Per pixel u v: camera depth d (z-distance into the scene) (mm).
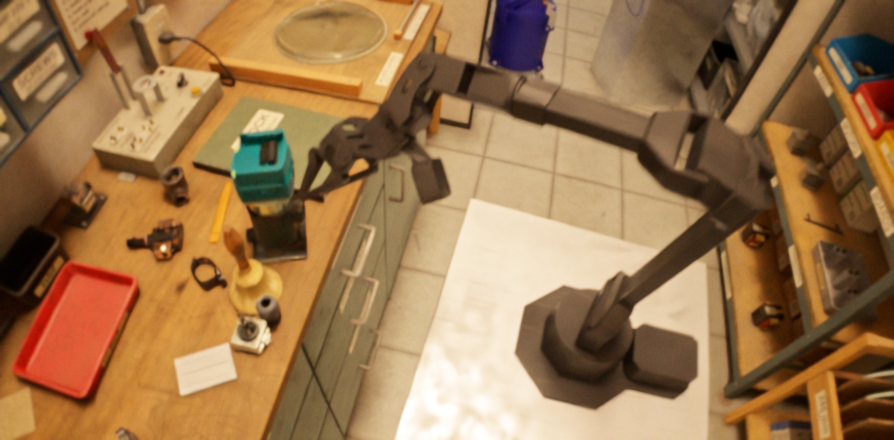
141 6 844
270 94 971
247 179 599
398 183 1331
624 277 639
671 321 825
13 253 643
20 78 490
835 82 1316
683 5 2040
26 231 663
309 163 541
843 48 1398
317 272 746
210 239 754
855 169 1478
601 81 2565
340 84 951
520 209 2029
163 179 760
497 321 794
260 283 676
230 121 890
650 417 721
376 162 616
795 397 1643
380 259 1319
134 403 593
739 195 389
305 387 829
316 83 959
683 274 886
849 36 1358
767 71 1682
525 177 2135
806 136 1611
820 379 1152
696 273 890
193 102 861
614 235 2003
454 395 716
